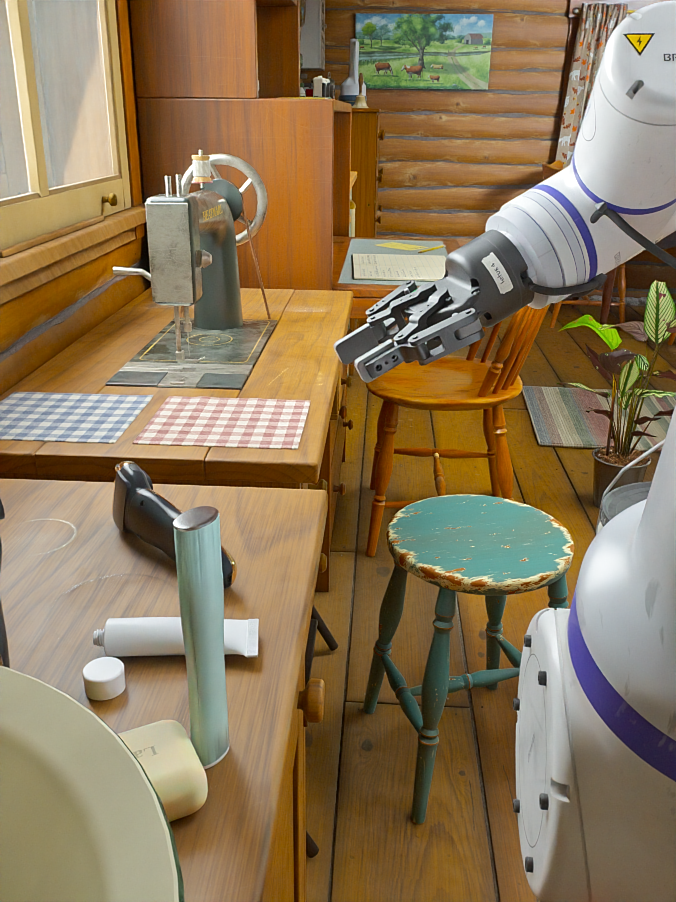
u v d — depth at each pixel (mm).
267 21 2290
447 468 2750
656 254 673
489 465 2497
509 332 1953
